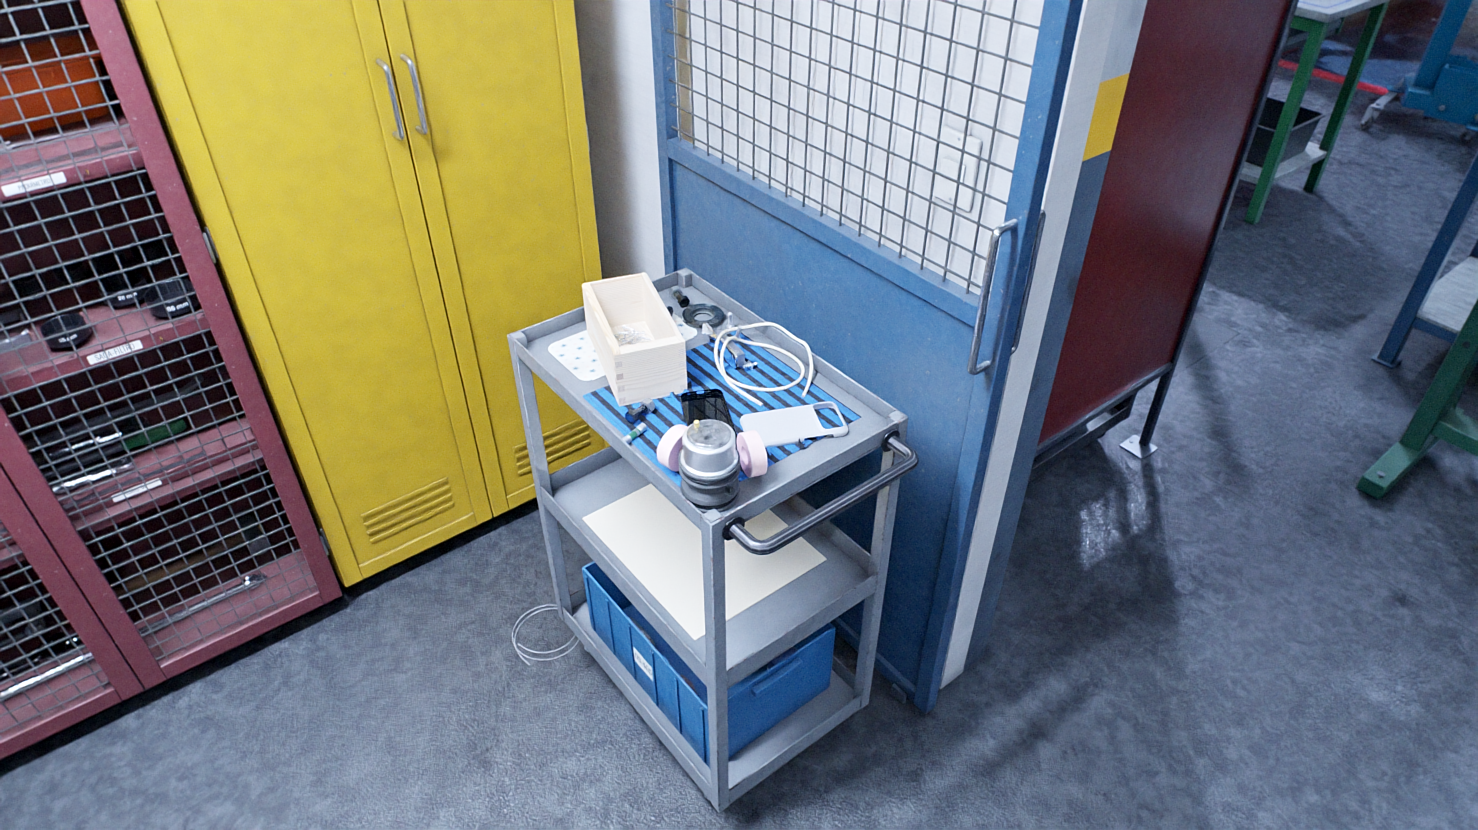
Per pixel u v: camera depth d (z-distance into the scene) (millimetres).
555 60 1967
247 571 2296
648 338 1710
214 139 1632
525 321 2249
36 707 1916
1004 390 1622
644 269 2501
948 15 1410
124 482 1931
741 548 1835
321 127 1736
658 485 1420
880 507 1638
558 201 2142
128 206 1950
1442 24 4687
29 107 1660
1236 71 2045
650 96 2151
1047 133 1265
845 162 1613
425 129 1815
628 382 1560
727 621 1696
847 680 2024
